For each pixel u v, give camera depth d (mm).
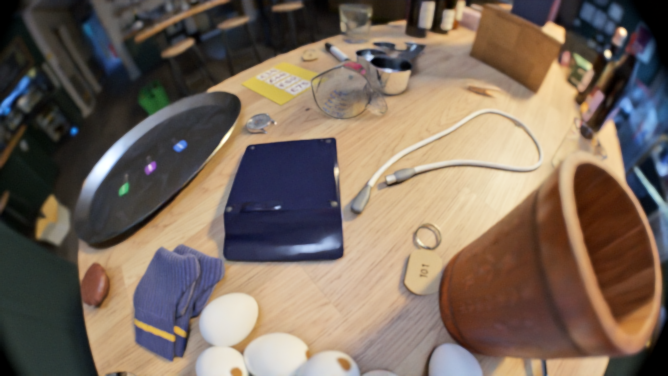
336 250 208
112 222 245
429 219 225
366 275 199
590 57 1023
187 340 167
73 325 633
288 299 191
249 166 264
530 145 278
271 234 217
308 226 216
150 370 143
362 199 231
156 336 156
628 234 57
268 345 137
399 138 295
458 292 145
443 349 135
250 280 202
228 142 316
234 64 2486
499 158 266
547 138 287
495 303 98
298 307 186
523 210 97
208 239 229
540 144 279
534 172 248
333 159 260
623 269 56
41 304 474
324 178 240
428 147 283
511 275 89
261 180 245
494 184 242
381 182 256
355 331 171
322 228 215
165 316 163
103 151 1830
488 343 108
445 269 190
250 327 158
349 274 201
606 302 60
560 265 56
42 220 1074
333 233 214
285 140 307
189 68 2711
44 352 328
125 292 191
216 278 190
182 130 344
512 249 93
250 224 218
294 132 315
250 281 202
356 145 292
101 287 172
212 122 345
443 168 262
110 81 3691
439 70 412
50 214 1171
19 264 426
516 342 81
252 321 160
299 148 280
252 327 162
